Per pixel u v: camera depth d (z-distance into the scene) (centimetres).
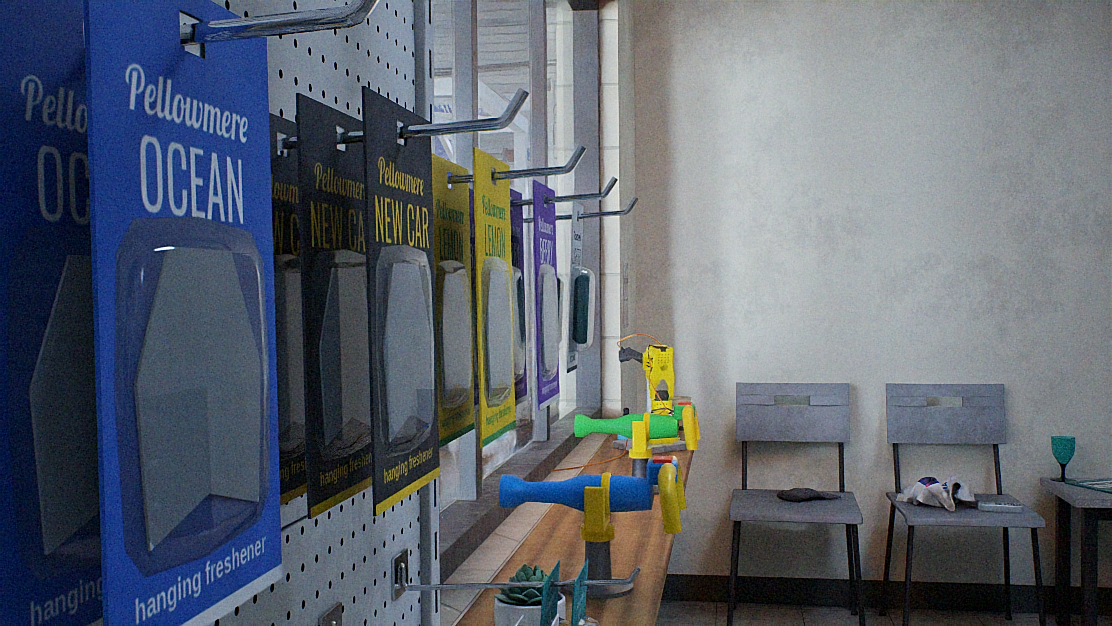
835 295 401.2
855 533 351.6
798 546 405.5
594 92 348.4
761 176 404.3
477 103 198.8
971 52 391.9
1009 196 391.1
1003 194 391.4
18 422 23.0
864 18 397.3
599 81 351.7
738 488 408.3
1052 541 391.7
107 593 21.9
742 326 406.7
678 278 409.9
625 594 150.7
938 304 395.8
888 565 387.5
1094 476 389.0
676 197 409.2
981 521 342.8
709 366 408.9
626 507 151.2
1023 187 390.3
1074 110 387.1
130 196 23.0
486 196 56.9
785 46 401.8
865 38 397.4
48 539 23.7
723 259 407.1
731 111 405.4
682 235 409.2
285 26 25.3
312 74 75.9
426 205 45.6
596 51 347.9
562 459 270.6
